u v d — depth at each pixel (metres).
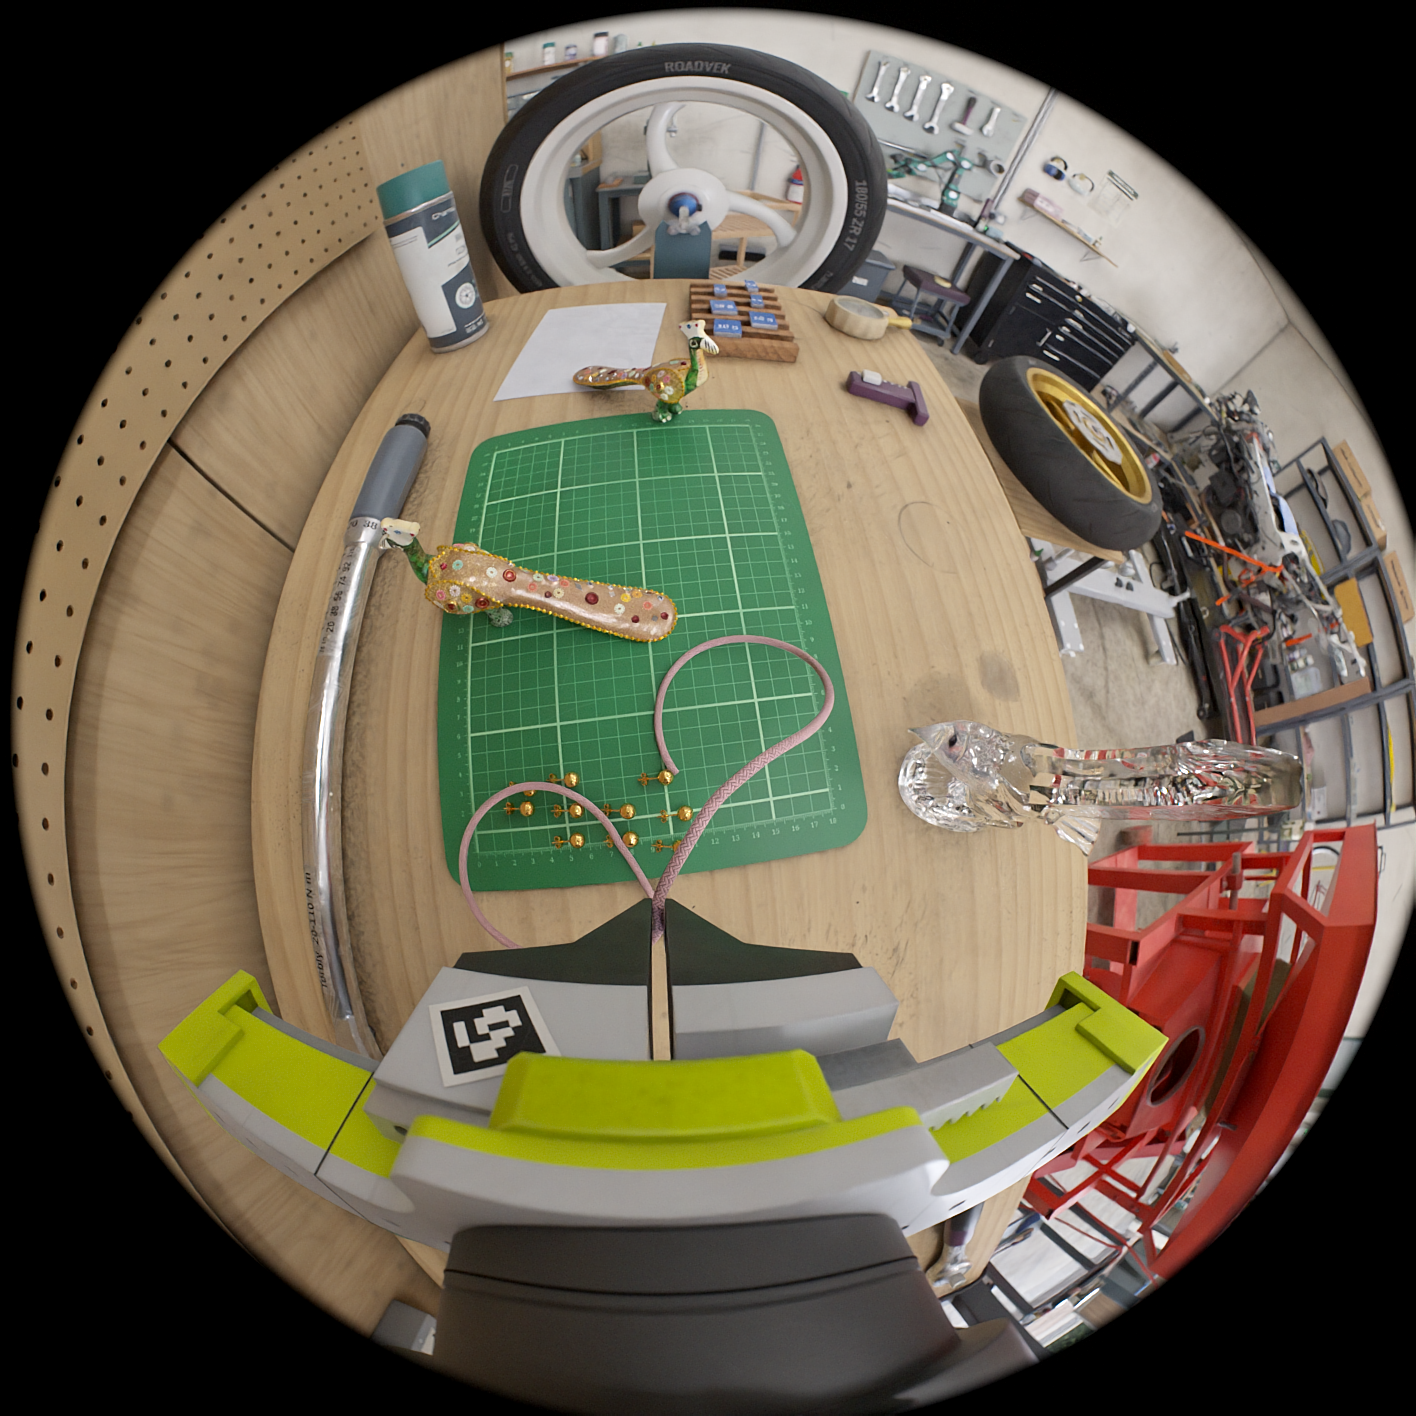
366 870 0.171
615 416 0.240
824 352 0.286
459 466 0.225
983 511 0.262
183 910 0.087
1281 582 0.773
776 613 0.219
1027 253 0.944
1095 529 0.647
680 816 0.187
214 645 0.137
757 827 0.196
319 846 0.148
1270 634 0.871
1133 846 1.105
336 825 0.160
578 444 0.232
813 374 0.275
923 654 0.228
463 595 0.163
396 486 0.192
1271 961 0.208
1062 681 0.239
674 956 0.075
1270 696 1.309
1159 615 1.261
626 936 0.086
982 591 0.244
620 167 0.770
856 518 0.243
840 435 0.260
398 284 0.199
